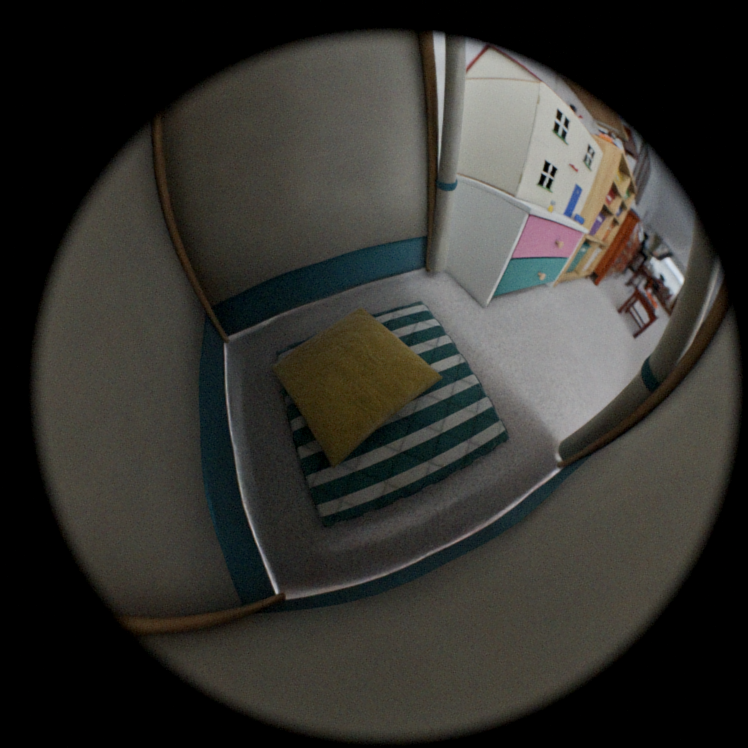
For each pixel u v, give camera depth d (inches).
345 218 13.71
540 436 17.93
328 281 22.36
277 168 6.45
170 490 5.37
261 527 14.31
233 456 16.38
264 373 21.13
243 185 6.39
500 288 22.39
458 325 23.83
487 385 20.46
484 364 21.53
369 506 14.85
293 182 8.16
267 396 19.96
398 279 27.49
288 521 14.85
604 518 2.17
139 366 4.67
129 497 2.32
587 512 3.26
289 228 12.25
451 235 22.96
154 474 4.54
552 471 16.22
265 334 23.55
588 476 5.92
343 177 9.36
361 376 15.19
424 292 26.29
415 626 2.60
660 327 36.84
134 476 3.09
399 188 11.96
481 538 10.74
